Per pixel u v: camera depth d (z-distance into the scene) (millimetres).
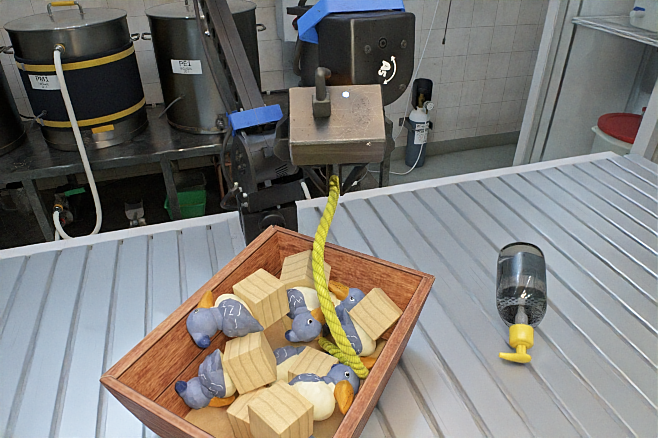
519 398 510
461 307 632
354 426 371
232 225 777
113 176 2310
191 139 1823
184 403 487
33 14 1833
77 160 1676
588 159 1022
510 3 2444
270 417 386
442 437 477
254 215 689
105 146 1757
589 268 699
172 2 1896
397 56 358
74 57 1555
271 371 459
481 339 583
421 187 915
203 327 460
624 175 953
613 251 734
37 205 1691
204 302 480
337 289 553
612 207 846
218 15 669
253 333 484
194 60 1690
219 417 490
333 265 581
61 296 650
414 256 727
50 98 1613
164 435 448
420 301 493
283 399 402
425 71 2516
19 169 1621
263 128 659
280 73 2286
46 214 1735
